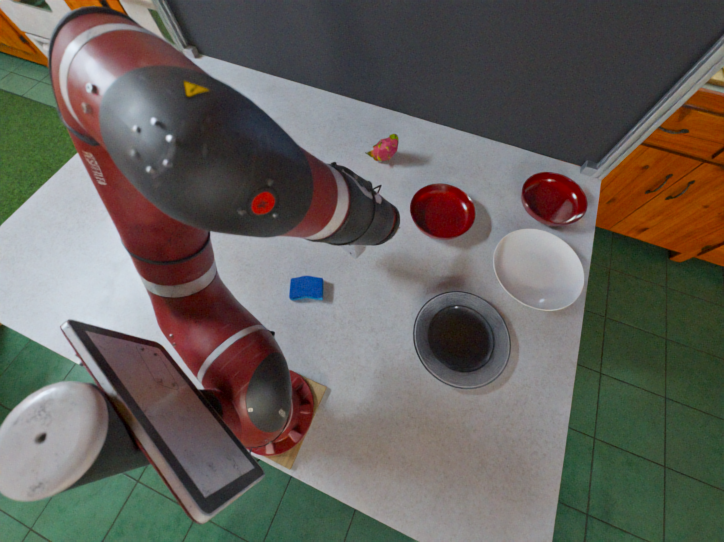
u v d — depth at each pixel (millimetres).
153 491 1304
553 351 857
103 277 942
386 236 525
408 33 968
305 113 1235
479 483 730
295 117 1226
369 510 708
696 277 1718
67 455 219
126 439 254
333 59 1150
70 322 315
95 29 213
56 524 1256
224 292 535
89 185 1085
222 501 280
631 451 1371
